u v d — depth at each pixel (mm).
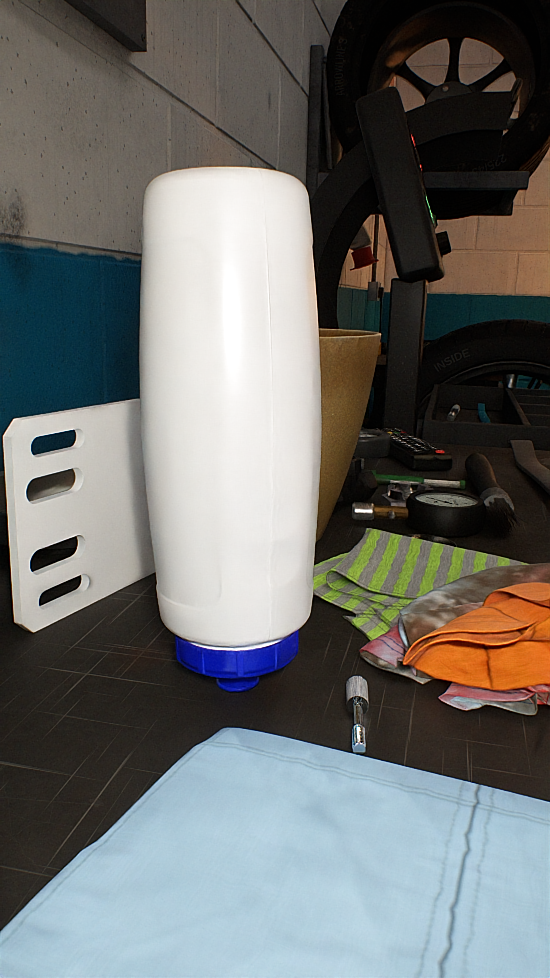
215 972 205
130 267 992
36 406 795
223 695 360
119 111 925
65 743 318
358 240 2683
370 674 384
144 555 502
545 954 214
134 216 991
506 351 1621
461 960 211
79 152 838
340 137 2038
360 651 398
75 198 838
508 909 229
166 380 305
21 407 768
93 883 235
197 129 1188
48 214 787
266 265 293
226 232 288
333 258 1974
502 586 442
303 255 306
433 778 295
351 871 243
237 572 318
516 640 338
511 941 218
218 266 290
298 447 315
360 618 446
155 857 246
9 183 716
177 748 317
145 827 260
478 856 251
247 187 287
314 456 327
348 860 247
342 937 218
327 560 518
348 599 469
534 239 4002
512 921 225
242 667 336
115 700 353
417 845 255
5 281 722
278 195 293
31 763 304
